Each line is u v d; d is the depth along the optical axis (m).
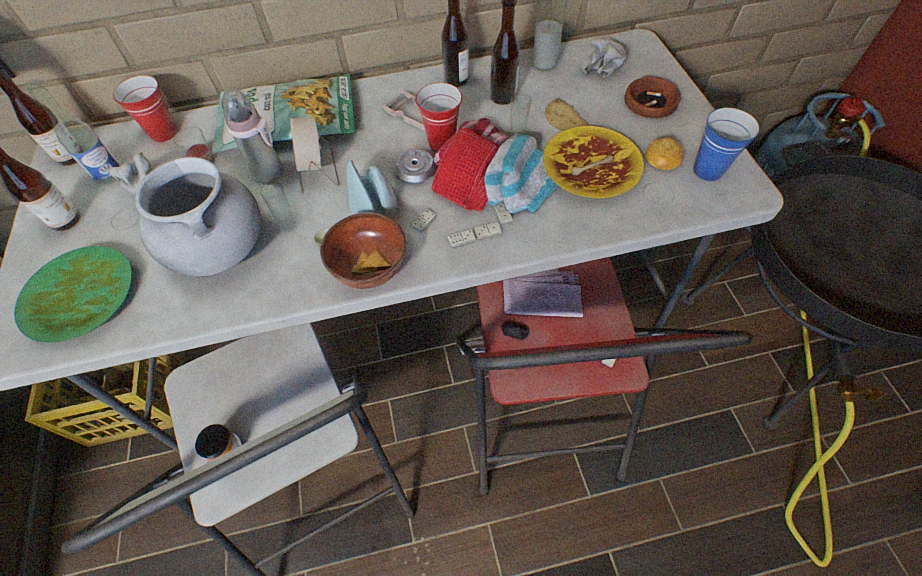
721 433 1.468
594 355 0.757
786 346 1.600
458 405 1.547
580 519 1.366
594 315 1.178
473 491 1.415
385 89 1.202
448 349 1.647
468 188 0.975
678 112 1.115
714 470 1.416
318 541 1.367
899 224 1.249
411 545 1.351
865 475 1.391
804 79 1.614
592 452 1.456
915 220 1.241
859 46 1.554
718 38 1.406
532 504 1.391
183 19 1.059
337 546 1.358
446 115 0.984
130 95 1.090
